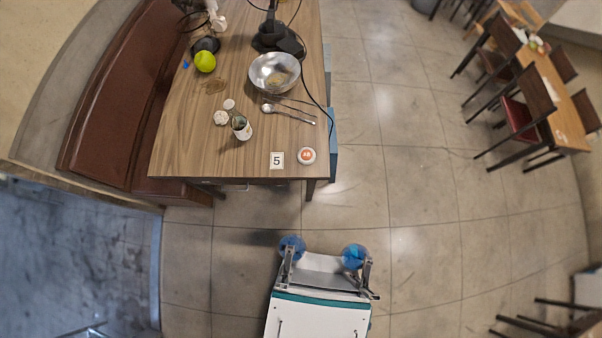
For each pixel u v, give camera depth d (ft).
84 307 3.541
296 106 2.553
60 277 3.721
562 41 4.349
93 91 2.165
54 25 1.310
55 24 1.319
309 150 2.311
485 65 4.162
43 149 1.523
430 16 6.558
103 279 3.868
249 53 2.854
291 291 2.669
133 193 3.159
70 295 3.591
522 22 3.766
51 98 1.557
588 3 2.031
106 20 2.160
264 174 2.296
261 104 2.566
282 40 2.695
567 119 2.679
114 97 2.527
